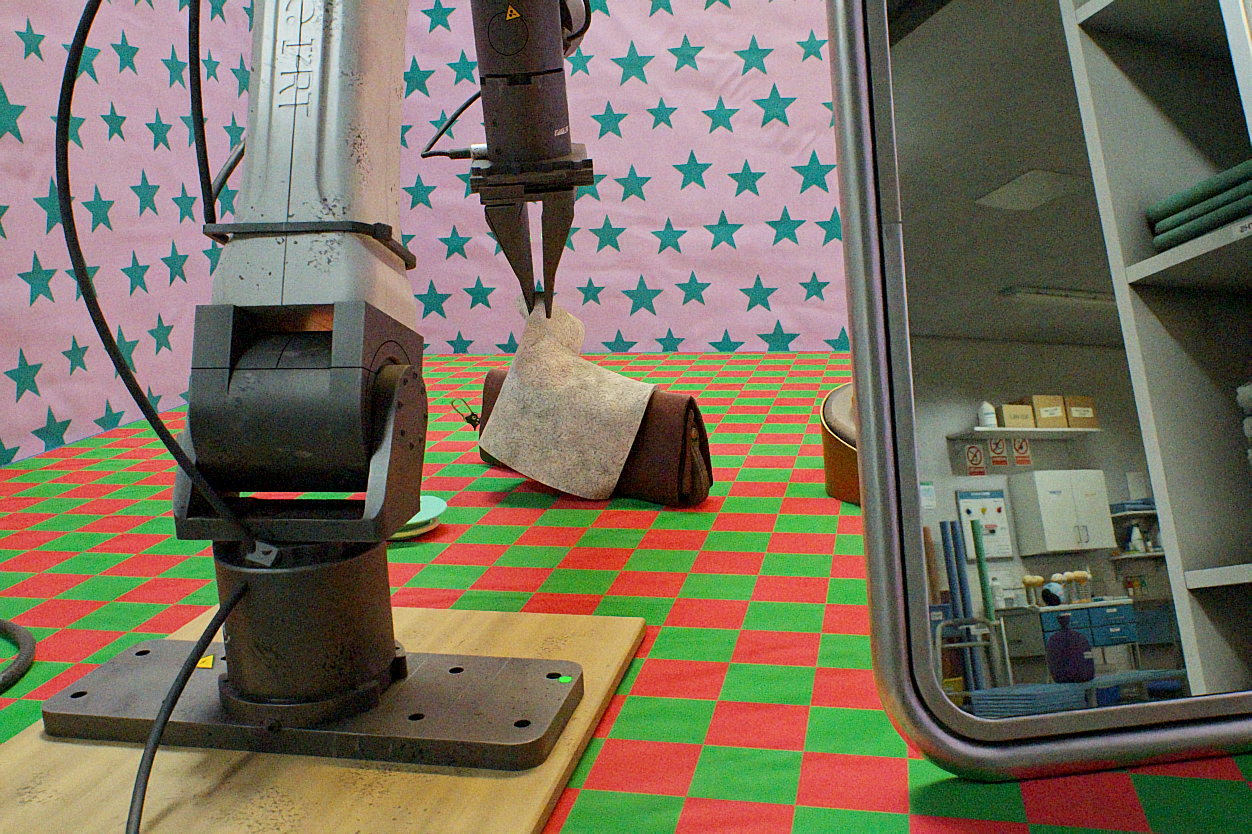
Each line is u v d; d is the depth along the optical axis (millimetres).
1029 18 396
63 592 619
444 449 913
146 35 1098
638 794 393
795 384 1125
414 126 1373
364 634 422
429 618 536
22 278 943
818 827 368
